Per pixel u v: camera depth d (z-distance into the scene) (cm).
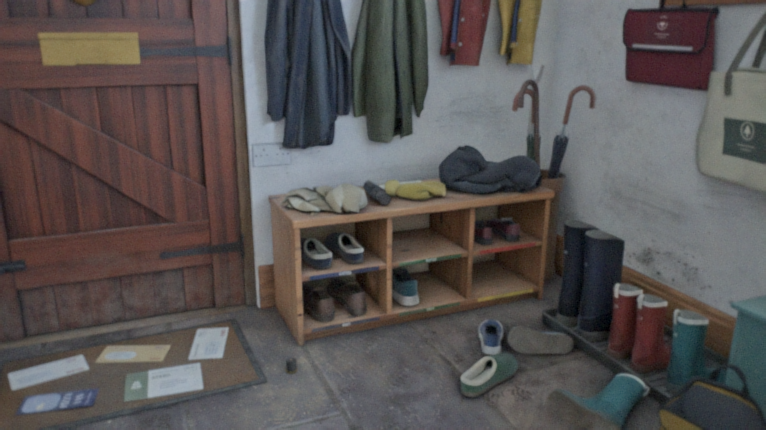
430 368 212.7
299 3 222.5
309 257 227.5
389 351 223.6
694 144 216.7
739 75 183.3
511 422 184.4
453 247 249.7
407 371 210.9
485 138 277.0
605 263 217.3
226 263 249.8
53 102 213.6
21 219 219.4
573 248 229.3
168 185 233.4
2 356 218.9
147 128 227.3
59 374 206.2
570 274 232.9
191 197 237.8
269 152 240.6
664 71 216.2
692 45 203.1
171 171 232.5
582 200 273.0
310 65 232.6
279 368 212.2
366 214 221.1
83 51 210.6
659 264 236.9
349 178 257.2
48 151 217.0
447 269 262.8
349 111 246.4
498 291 258.4
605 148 256.6
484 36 258.8
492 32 264.6
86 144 219.1
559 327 234.0
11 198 216.5
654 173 234.4
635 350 205.9
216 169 238.4
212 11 223.2
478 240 253.3
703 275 219.2
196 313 250.3
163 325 242.0
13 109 207.9
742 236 203.5
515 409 190.2
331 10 226.4
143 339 229.8
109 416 185.2
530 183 243.2
